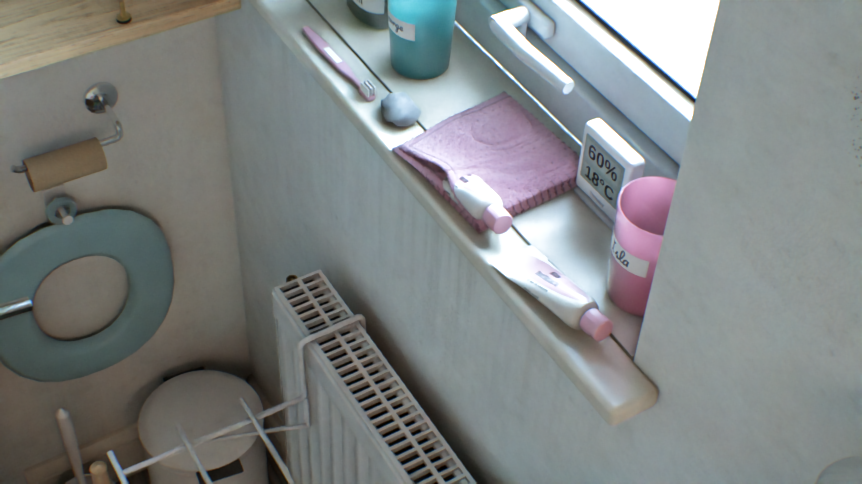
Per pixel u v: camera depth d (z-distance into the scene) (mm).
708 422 947
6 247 1742
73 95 1639
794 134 751
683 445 992
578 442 1156
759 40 749
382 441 1375
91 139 1624
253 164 1760
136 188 1800
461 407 1384
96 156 1613
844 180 727
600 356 1012
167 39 1662
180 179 1833
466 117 1203
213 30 1692
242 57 1635
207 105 1771
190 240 1925
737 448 925
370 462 1421
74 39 1435
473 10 1295
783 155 766
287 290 1544
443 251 1277
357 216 1463
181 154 1804
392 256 1409
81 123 1675
